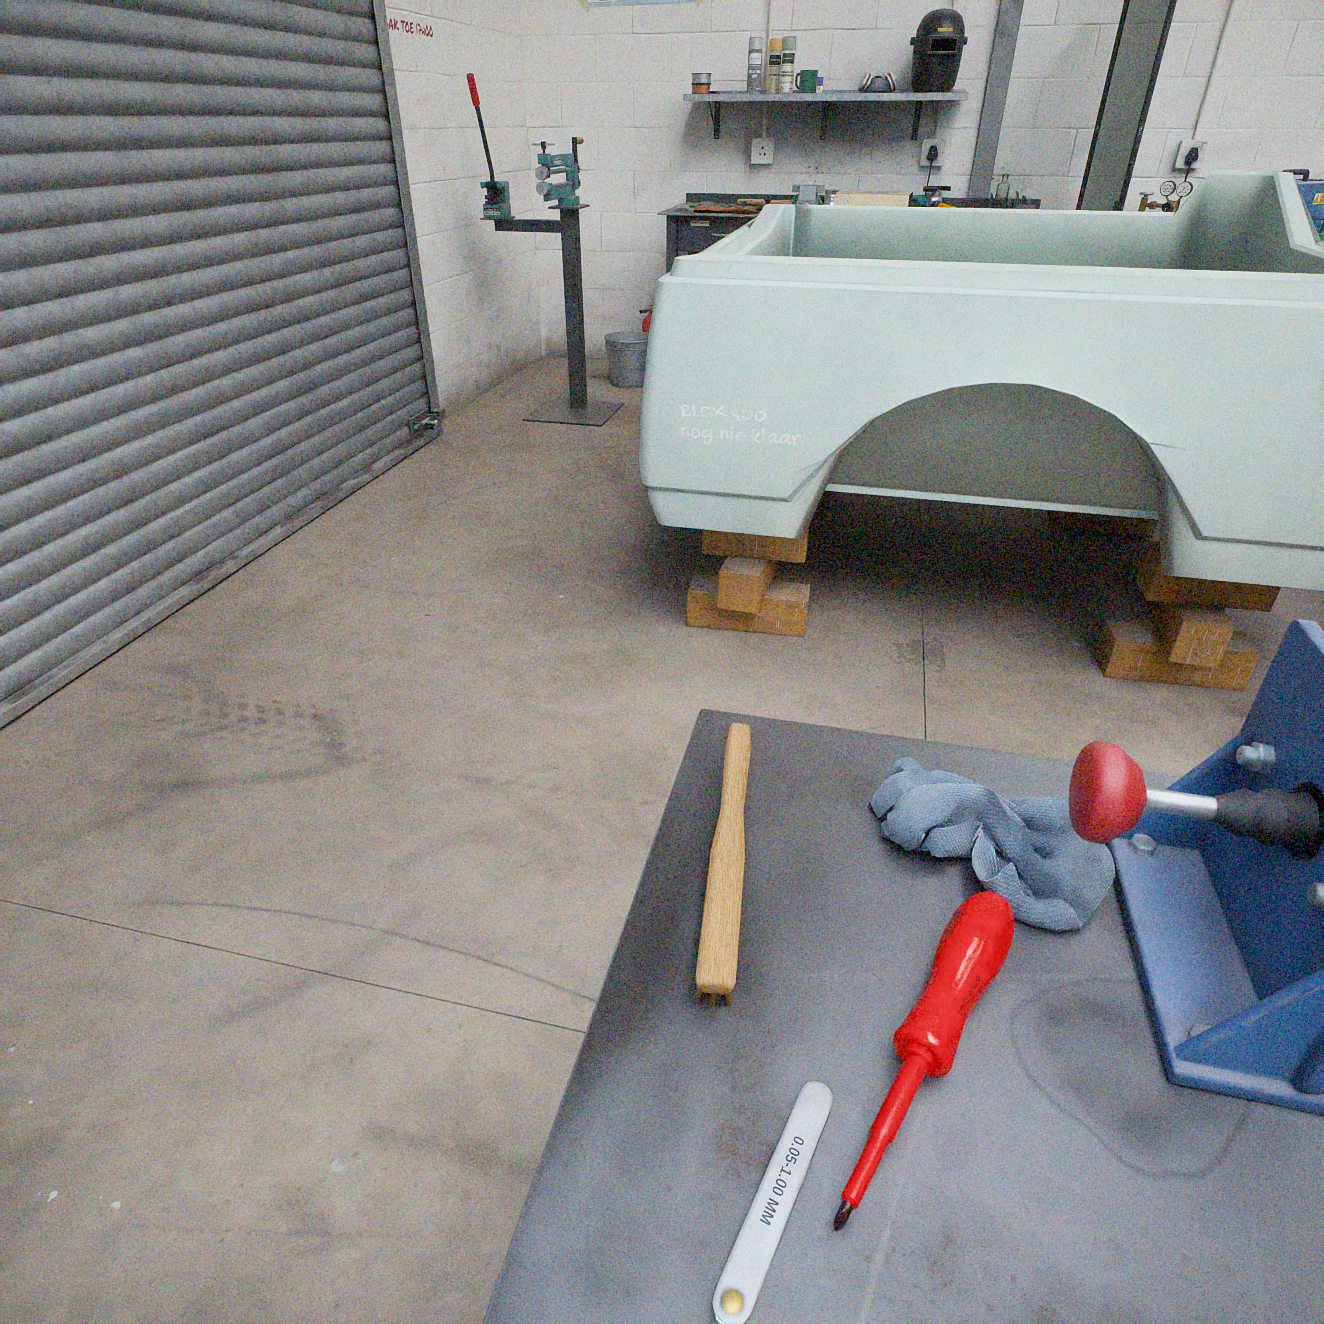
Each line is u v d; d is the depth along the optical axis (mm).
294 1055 1334
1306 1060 331
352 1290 1066
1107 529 3022
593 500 3284
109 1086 1291
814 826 476
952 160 4270
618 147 4597
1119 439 1841
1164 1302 284
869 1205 309
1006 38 3948
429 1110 1260
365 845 1720
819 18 4102
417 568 2784
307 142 2861
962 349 1716
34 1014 1395
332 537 2991
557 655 2332
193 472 2562
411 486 3408
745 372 1835
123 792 1855
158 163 2287
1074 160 4152
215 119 2464
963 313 1691
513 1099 1274
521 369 5000
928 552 2890
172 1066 1318
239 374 2688
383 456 3547
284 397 2899
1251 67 3825
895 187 4387
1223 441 1676
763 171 4491
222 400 2628
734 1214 307
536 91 4550
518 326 4886
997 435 1897
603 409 4284
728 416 1884
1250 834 354
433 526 3073
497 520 3119
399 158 3349
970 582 2702
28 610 2089
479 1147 1214
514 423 4119
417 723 2068
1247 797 353
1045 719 2084
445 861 1683
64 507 2155
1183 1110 339
